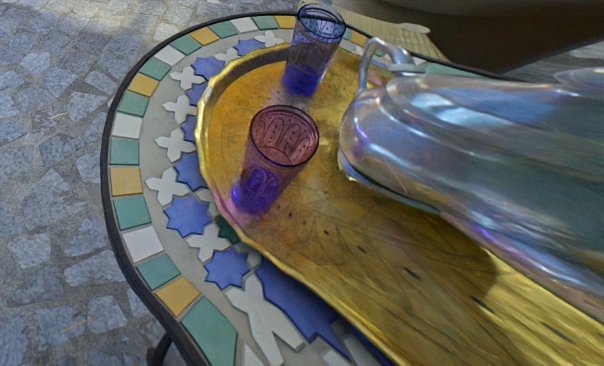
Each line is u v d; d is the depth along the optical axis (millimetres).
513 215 237
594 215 232
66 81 1182
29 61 1271
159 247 291
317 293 228
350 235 264
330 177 300
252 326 231
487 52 762
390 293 246
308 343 231
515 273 267
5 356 603
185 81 430
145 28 1349
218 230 294
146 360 582
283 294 241
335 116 356
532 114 224
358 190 287
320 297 228
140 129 387
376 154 255
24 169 957
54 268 754
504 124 226
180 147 365
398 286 249
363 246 260
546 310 259
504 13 686
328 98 378
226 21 510
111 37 1329
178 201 322
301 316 235
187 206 317
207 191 326
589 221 232
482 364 238
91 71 1209
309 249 257
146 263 281
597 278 239
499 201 236
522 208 235
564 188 234
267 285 245
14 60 1284
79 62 1244
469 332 244
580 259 238
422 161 243
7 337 622
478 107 229
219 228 297
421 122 241
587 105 222
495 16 711
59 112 1089
